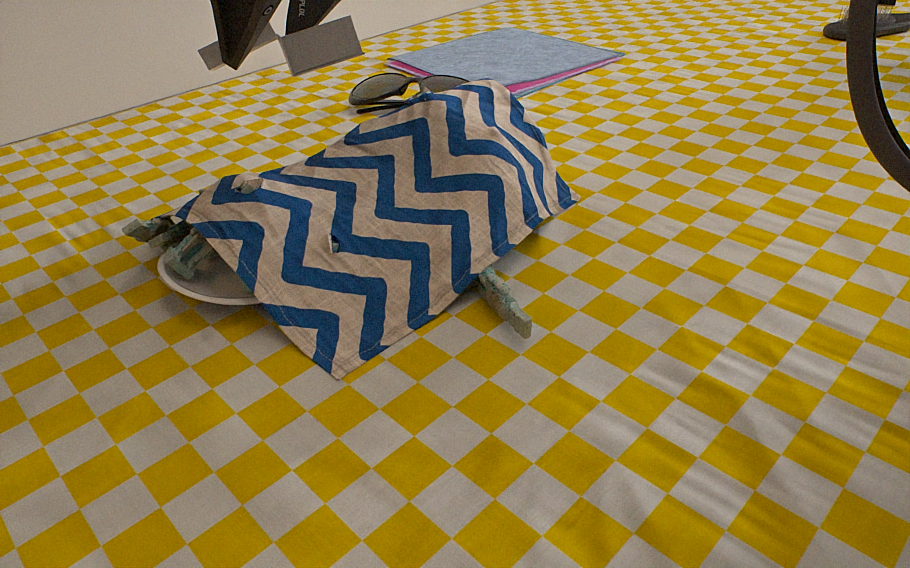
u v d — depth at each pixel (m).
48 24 0.643
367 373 0.343
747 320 0.360
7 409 0.337
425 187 0.424
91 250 0.469
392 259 0.395
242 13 0.369
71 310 0.407
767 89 0.657
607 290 0.391
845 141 0.544
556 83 0.709
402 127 0.452
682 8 0.957
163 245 0.455
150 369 0.356
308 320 0.370
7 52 0.629
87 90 0.691
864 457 0.279
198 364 0.357
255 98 0.730
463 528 0.263
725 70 0.713
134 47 0.707
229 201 0.391
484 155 0.429
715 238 0.431
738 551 0.247
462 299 0.392
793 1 0.953
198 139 0.637
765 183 0.491
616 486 0.275
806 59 0.728
